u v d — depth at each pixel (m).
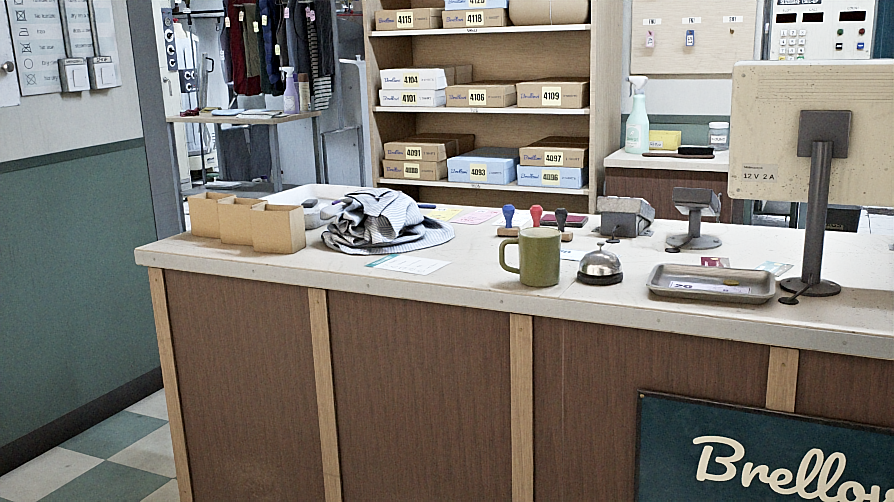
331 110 5.760
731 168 1.471
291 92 4.962
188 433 1.985
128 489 2.574
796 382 1.308
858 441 1.279
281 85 5.486
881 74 1.307
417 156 3.315
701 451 1.398
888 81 1.307
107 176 2.968
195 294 1.854
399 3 3.471
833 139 1.358
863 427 1.270
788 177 1.433
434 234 1.879
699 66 3.116
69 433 2.909
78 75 2.758
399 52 3.508
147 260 1.847
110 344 3.048
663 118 3.241
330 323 1.703
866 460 1.281
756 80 1.393
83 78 2.780
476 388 1.586
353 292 1.656
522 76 3.422
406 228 1.846
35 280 2.733
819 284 1.407
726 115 3.134
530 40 3.368
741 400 1.361
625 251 1.695
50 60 2.702
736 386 1.359
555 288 1.474
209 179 7.772
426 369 1.626
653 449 1.437
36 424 2.783
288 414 1.822
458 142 3.434
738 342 1.339
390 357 1.658
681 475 1.426
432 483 1.694
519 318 1.496
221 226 1.863
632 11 3.173
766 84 1.389
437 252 1.737
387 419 1.702
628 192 2.980
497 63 3.456
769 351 1.320
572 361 1.480
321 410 1.766
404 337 1.630
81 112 2.842
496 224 1.953
